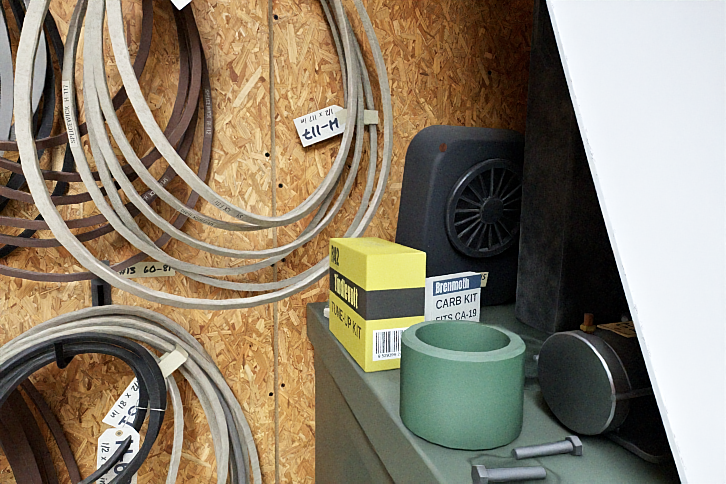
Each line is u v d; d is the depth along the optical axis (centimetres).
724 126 36.3
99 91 55.2
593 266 62.3
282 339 82.5
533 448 35.2
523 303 69.2
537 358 41.3
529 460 35.0
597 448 36.8
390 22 81.4
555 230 62.7
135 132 71.5
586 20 35.6
